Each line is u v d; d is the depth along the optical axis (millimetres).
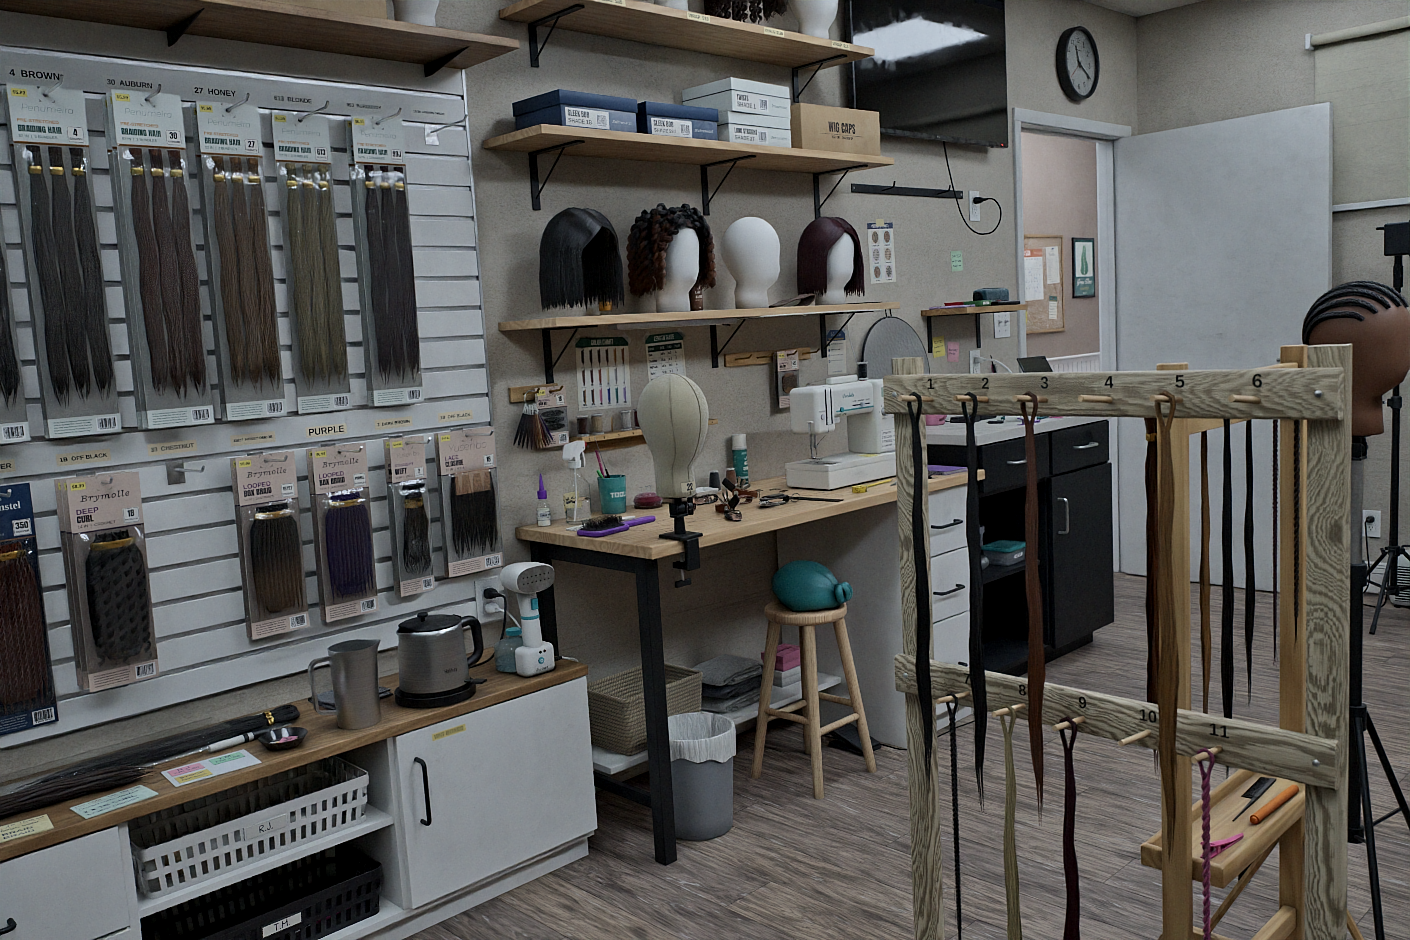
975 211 4453
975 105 4306
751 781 3277
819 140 3470
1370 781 3025
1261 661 4069
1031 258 7435
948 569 3519
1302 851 2108
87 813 2042
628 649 3334
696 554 2724
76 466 2280
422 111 2770
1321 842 1358
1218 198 4940
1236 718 3535
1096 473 4227
